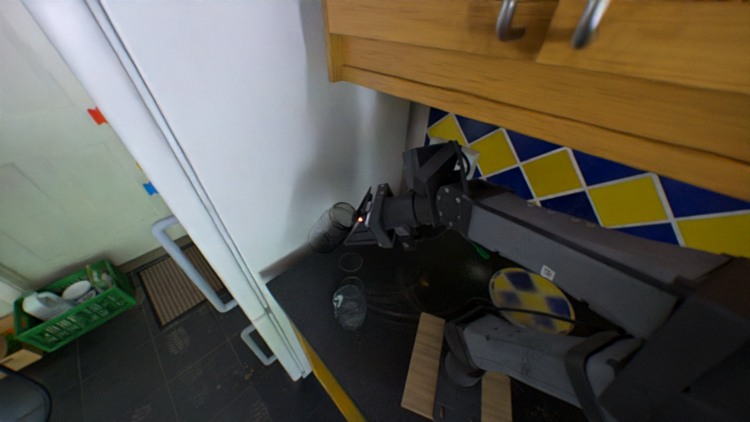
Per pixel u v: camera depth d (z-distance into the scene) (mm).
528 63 228
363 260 664
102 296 1369
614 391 164
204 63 361
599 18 135
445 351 474
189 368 1272
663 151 190
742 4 126
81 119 1286
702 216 442
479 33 224
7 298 1343
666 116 185
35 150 1231
